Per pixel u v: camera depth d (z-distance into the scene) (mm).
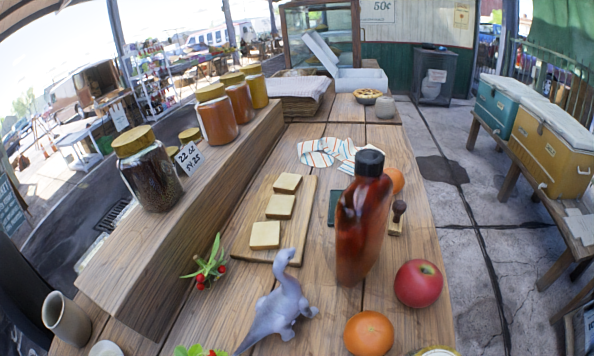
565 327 478
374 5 2910
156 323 256
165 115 4205
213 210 419
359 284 326
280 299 255
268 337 269
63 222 1706
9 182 1270
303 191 498
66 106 6059
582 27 858
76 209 1887
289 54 1380
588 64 972
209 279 351
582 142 643
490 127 1609
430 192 1674
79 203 1978
